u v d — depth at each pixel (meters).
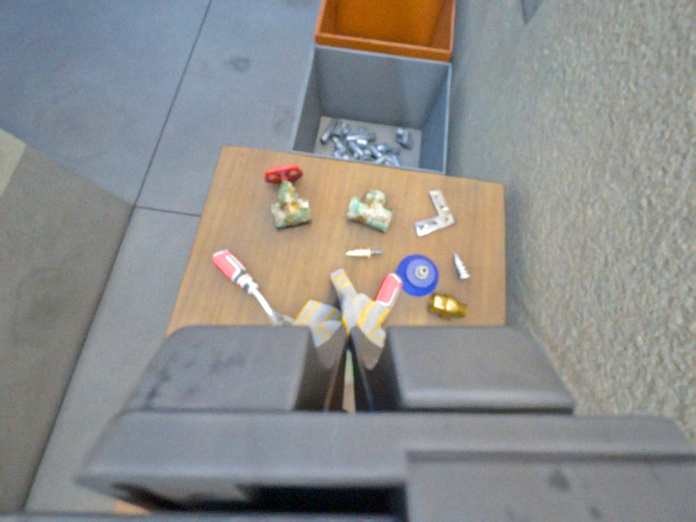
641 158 0.242
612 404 0.237
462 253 0.391
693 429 0.182
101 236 1.125
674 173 0.215
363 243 0.392
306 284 0.375
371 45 0.785
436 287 0.378
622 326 0.238
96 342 1.117
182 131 1.378
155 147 1.351
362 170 0.421
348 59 0.788
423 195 0.413
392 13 1.005
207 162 1.337
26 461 0.962
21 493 0.961
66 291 1.015
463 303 0.356
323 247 0.389
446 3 0.909
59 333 1.012
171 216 1.262
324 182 0.415
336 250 0.388
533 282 0.358
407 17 1.011
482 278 0.383
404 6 0.979
